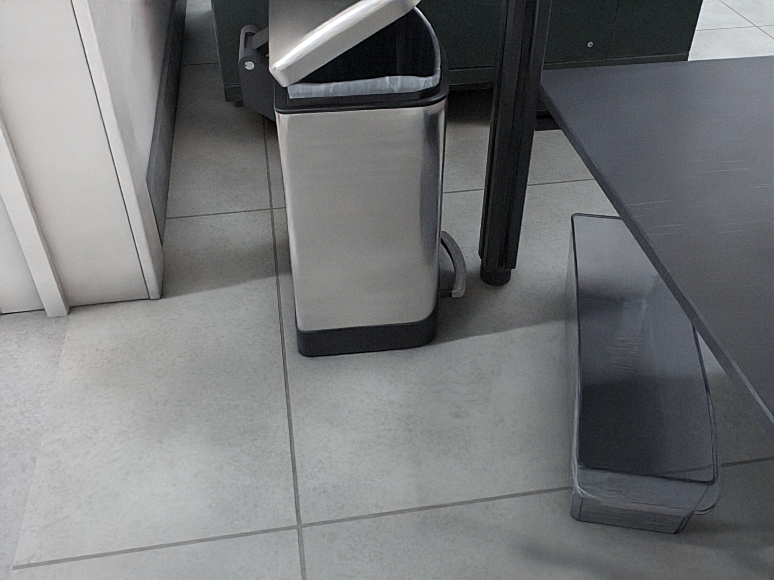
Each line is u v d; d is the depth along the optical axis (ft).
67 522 1.983
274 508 2.015
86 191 2.362
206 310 2.618
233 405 2.289
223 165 3.353
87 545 1.932
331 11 1.831
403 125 1.964
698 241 1.656
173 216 3.052
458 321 2.574
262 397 2.313
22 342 2.498
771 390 1.323
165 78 3.500
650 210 1.748
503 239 2.620
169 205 3.113
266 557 1.906
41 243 2.404
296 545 1.931
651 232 1.682
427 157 2.039
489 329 2.544
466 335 2.521
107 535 1.954
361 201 2.097
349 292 2.298
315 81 2.507
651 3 3.310
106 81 2.149
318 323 2.363
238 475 2.095
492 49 3.324
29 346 2.484
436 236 2.243
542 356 2.446
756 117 2.094
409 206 2.126
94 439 2.191
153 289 2.628
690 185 1.829
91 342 2.498
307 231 2.139
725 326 1.448
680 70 2.328
